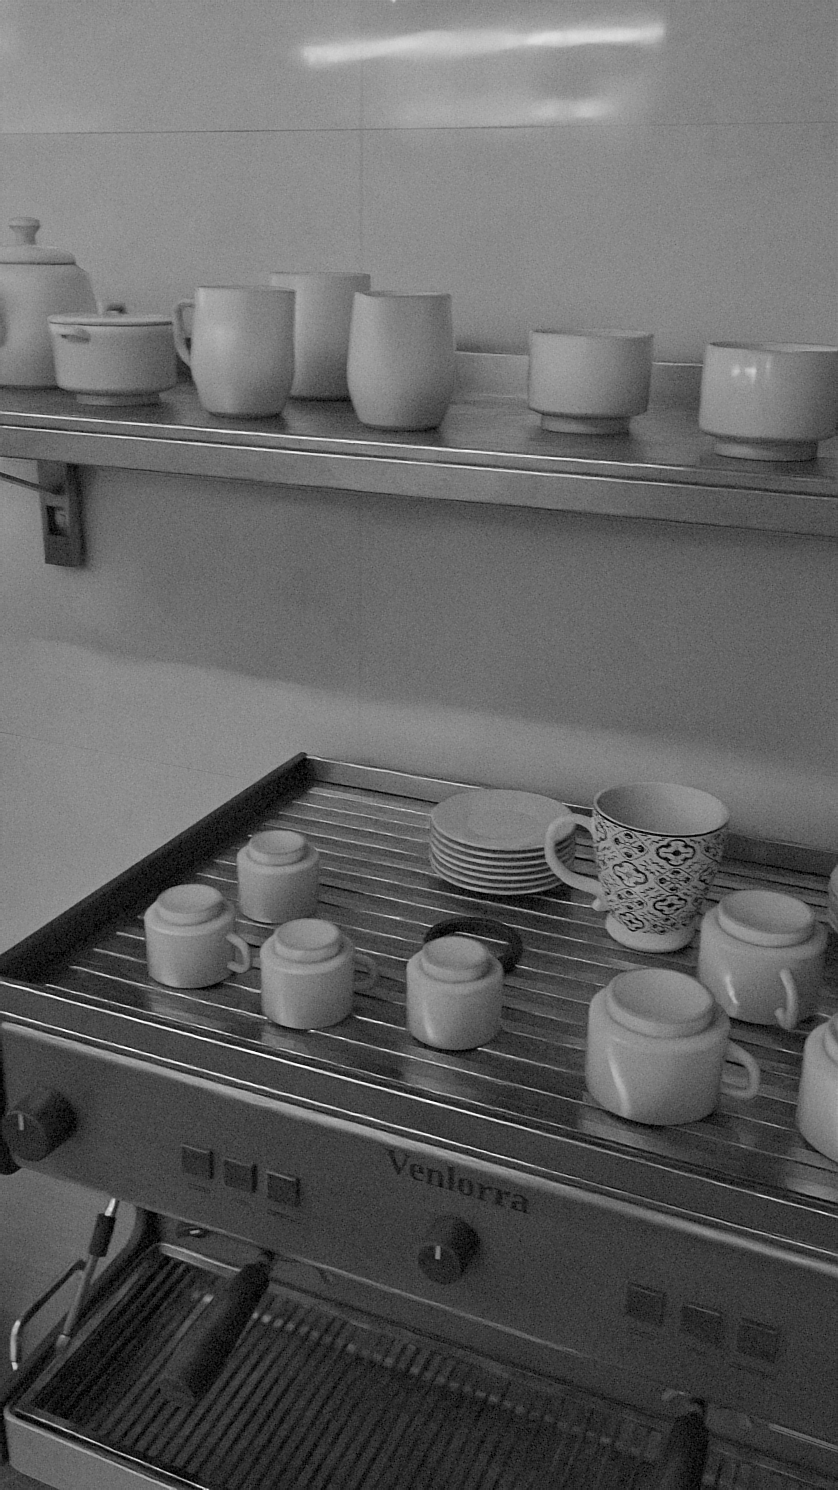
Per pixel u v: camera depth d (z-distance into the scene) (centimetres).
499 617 122.4
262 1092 83.5
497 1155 77.6
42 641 145.2
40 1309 123.2
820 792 115.5
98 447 96.3
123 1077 88.1
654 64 102.5
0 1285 125.9
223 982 94.8
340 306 105.6
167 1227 116.7
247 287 98.8
